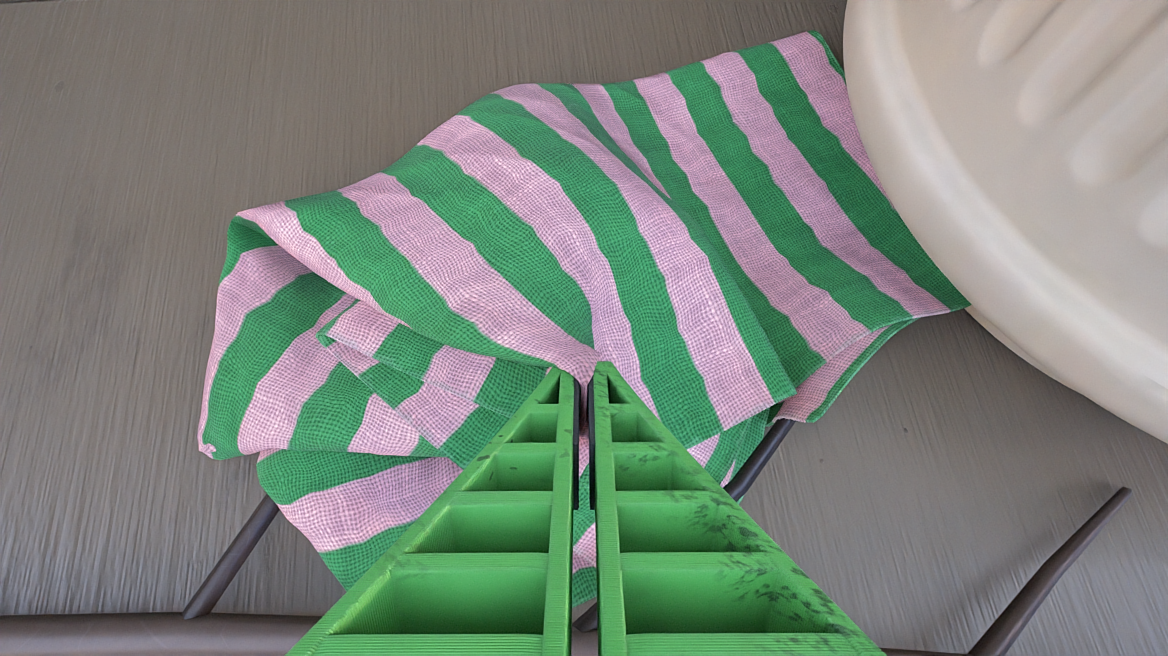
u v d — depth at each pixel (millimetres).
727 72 247
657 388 173
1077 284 153
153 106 244
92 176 231
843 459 197
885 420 202
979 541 188
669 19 267
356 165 235
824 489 193
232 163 235
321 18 263
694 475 110
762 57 250
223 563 166
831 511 191
